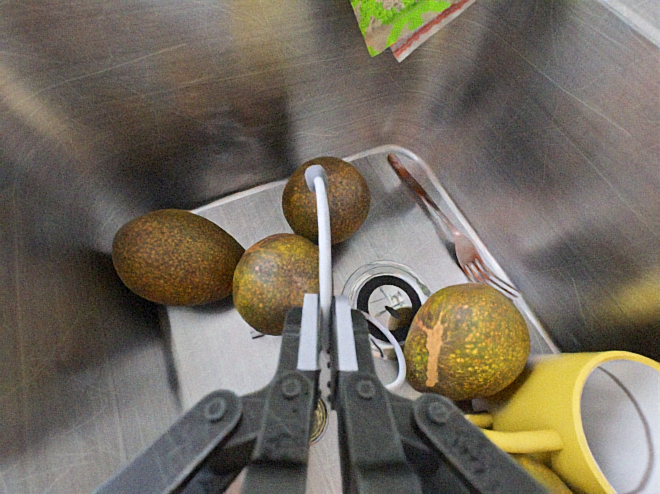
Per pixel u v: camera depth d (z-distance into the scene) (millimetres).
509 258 260
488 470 61
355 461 60
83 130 170
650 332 184
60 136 163
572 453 138
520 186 227
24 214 141
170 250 176
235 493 189
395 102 271
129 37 145
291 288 164
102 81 156
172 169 224
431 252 273
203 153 224
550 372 164
